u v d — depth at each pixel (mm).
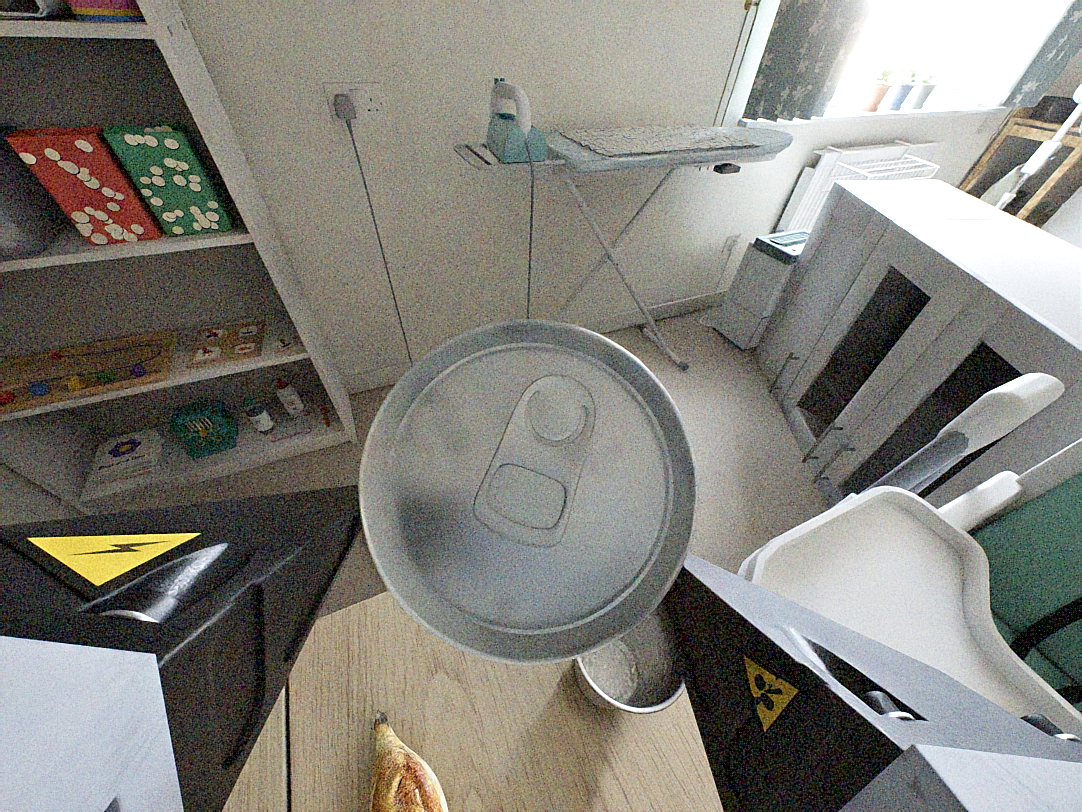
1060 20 1720
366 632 363
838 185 1361
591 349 87
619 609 82
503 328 86
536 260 1580
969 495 504
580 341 86
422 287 1458
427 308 1525
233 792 287
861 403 1211
